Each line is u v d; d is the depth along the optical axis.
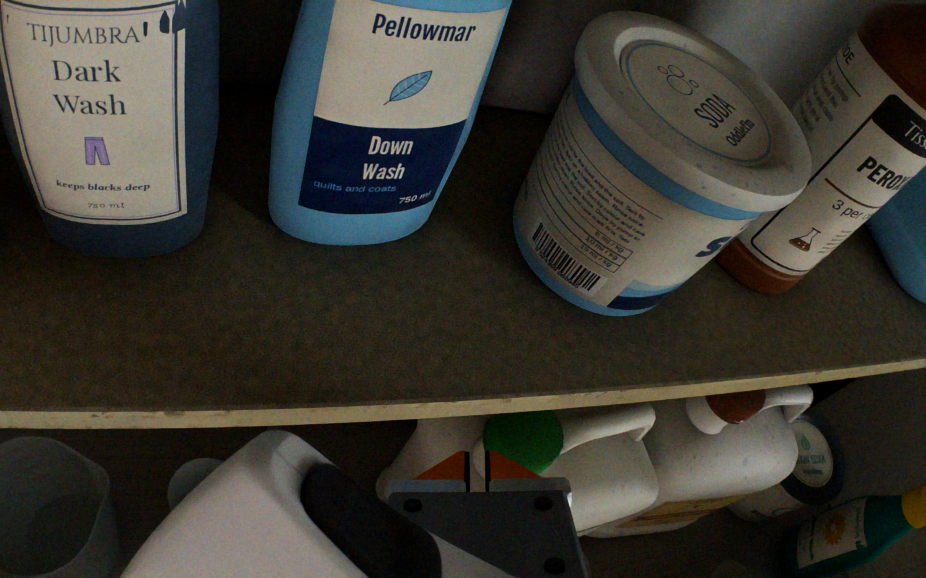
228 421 0.275
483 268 0.355
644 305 0.354
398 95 0.251
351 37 0.226
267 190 0.337
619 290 0.336
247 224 0.321
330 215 0.307
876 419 0.935
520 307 0.348
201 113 0.235
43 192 0.240
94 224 0.260
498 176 0.401
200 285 0.294
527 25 0.385
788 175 0.276
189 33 0.201
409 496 0.208
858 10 0.405
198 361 0.273
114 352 0.261
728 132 0.287
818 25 0.416
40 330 0.254
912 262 0.476
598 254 0.319
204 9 0.201
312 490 0.105
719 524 0.763
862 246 0.512
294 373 0.285
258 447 0.107
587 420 0.451
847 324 0.441
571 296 0.352
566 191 0.312
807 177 0.283
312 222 0.311
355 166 0.278
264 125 0.363
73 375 0.249
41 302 0.260
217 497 0.102
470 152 0.405
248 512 0.100
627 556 0.701
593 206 0.302
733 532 0.762
